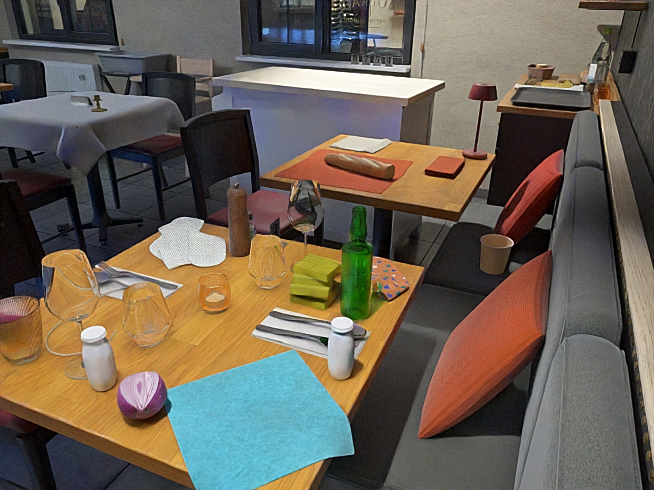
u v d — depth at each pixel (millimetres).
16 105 2786
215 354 906
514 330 970
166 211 3449
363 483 1037
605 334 717
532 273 1144
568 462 502
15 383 831
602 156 1550
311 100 2595
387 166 1760
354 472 1050
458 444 1098
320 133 2650
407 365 1333
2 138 2643
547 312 1028
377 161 1800
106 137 2582
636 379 574
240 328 978
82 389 821
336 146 2155
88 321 991
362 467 1056
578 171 1351
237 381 841
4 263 1469
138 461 724
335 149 2126
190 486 697
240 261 1223
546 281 1126
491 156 2068
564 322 746
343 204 2750
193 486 694
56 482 1534
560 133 2206
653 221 944
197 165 2132
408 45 3624
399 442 1106
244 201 1193
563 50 3199
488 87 1908
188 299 1067
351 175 1820
